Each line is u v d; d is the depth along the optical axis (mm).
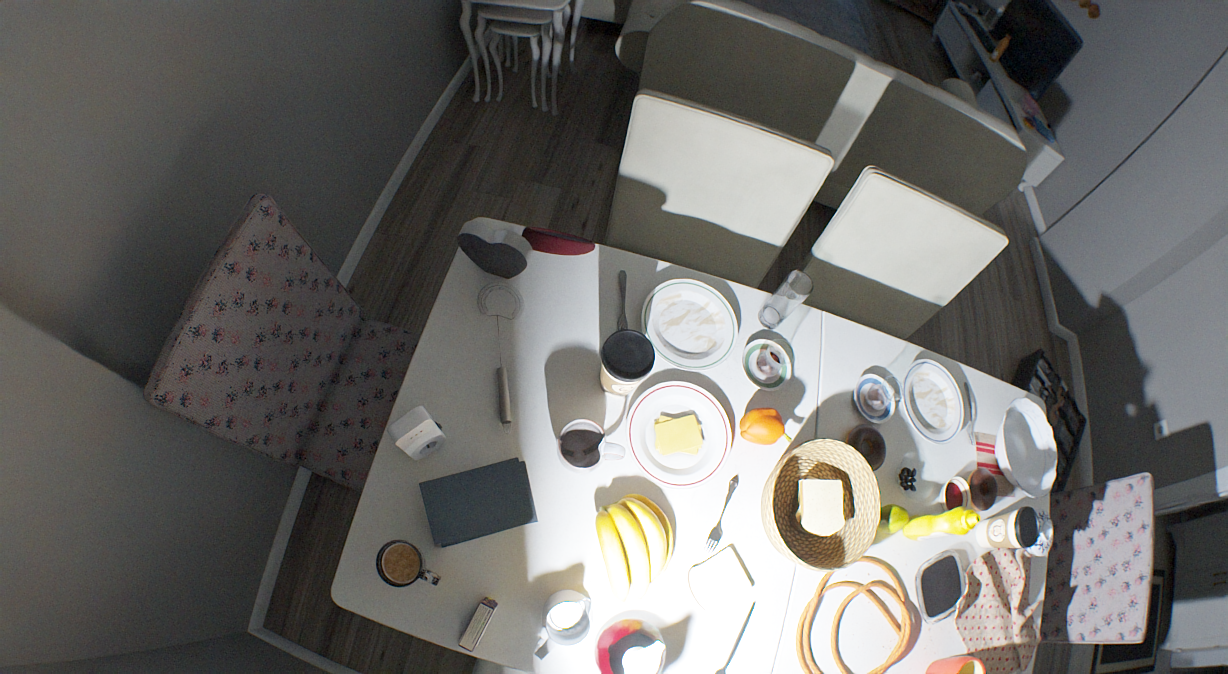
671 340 985
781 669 762
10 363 482
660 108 978
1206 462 787
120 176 748
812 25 2734
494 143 2167
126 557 804
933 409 939
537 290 1026
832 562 791
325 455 1194
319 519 1572
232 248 827
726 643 785
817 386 960
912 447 912
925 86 1208
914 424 910
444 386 950
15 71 408
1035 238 2068
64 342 714
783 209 1091
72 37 491
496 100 2282
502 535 854
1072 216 1734
